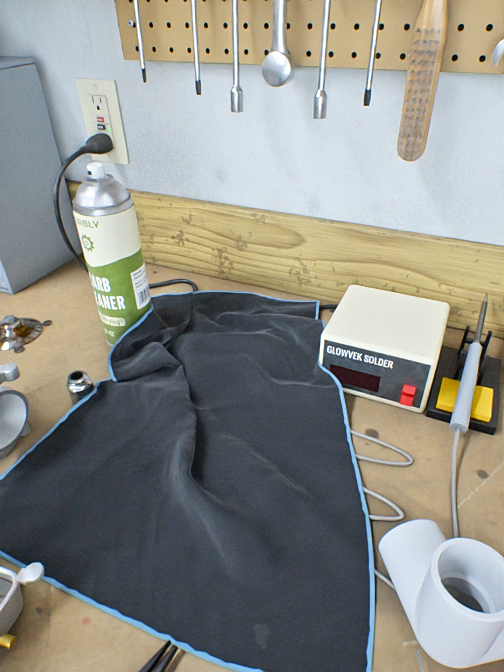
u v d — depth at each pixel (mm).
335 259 655
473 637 279
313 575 375
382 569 379
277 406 525
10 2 668
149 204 736
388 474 453
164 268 793
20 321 642
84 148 683
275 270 706
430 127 536
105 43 642
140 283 578
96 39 645
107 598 364
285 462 464
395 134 555
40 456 476
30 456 477
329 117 575
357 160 589
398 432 494
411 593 327
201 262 757
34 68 674
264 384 538
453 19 458
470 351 523
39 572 346
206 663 329
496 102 498
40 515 422
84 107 706
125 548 396
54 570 383
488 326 616
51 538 404
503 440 483
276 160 633
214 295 702
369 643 336
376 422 506
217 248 728
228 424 506
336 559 383
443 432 493
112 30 628
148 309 607
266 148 629
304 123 591
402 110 502
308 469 455
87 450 481
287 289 716
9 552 396
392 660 328
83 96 696
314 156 609
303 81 565
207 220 707
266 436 492
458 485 441
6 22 688
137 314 593
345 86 549
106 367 589
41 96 695
